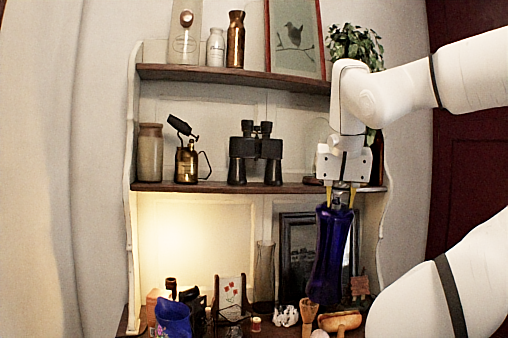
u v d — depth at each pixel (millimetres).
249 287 1033
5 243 435
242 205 1023
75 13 807
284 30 1015
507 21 792
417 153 1282
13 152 485
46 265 649
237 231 1021
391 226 1247
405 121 1254
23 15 463
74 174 892
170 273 962
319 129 1093
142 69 791
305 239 1062
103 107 916
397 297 277
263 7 1014
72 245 888
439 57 339
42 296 598
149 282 935
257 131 934
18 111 500
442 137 1242
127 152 806
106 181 926
